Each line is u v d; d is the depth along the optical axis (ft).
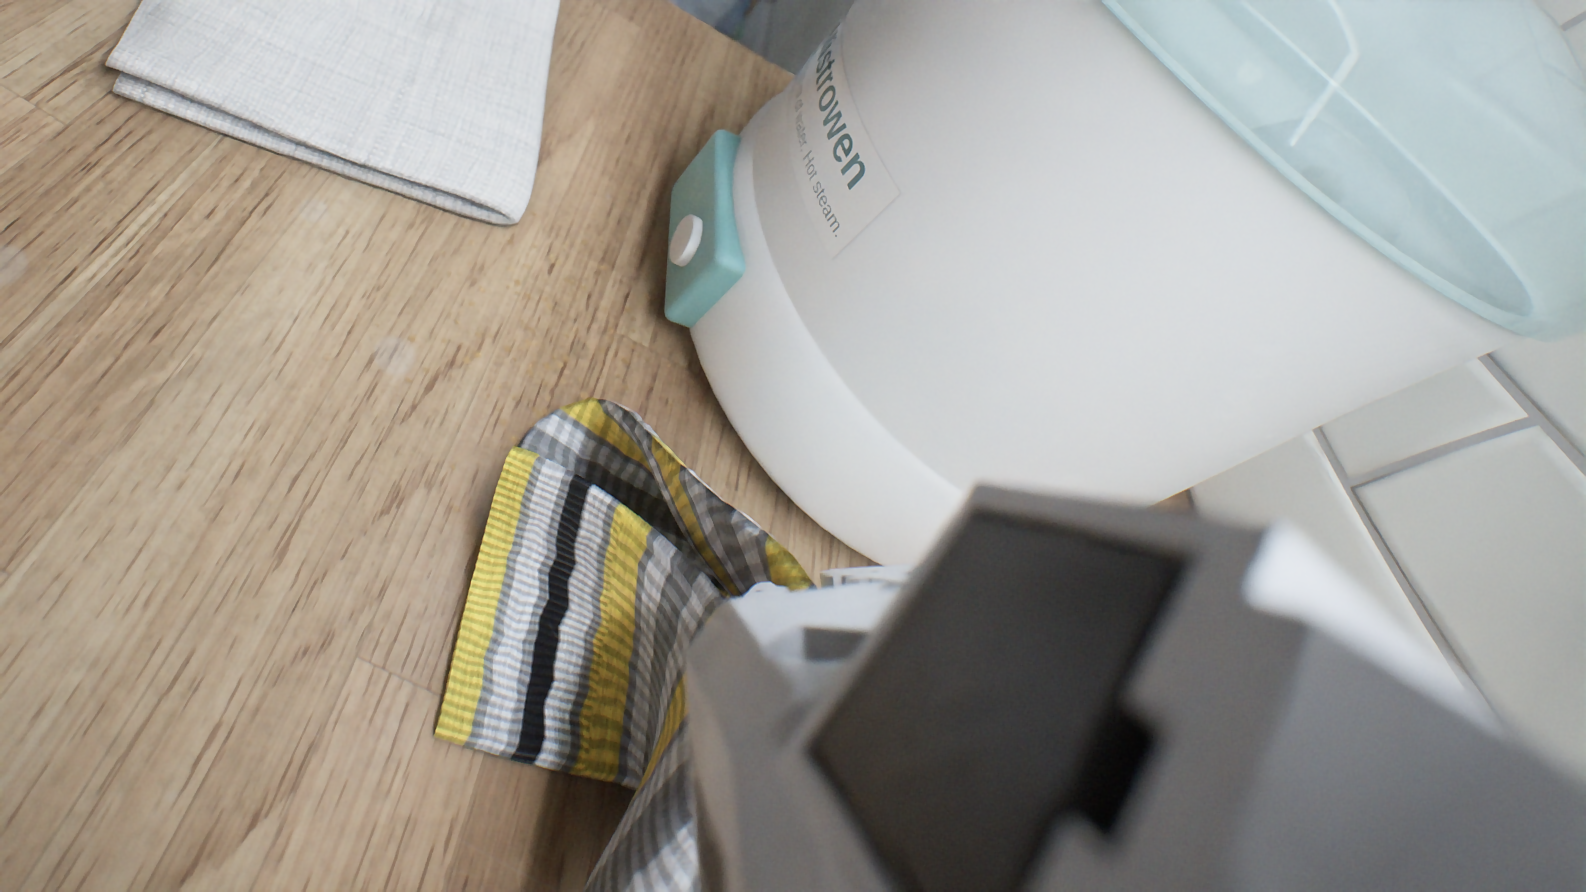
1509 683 0.854
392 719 0.598
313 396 0.761
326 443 0.734
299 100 0.968
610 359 0.965
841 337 0.815
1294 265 0.554
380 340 0.840
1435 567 0.947
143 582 0.584
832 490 0.847
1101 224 0.623
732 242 0.942
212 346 0.745
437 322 0.890
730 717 0.233
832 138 0.859
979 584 0.187
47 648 0.531
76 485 0.607
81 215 0.766
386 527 0.706
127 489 0.623
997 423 0.727
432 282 0.924
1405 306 0.545
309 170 0.949
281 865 0.512
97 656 0.541
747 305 0.912
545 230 1.063
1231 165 0.554
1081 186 0.629
